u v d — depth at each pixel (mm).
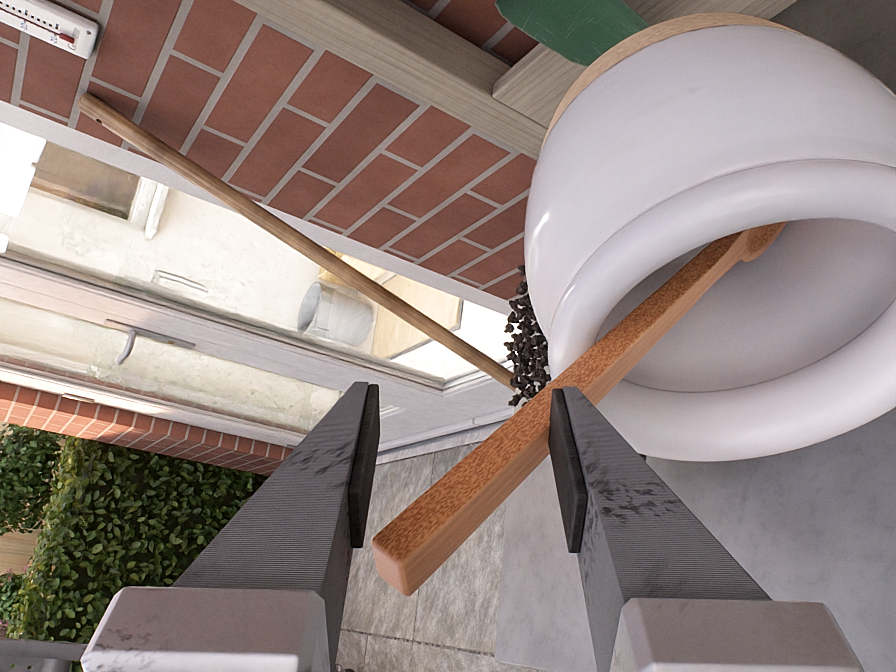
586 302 152
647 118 155
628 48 184
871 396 180
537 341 580
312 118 858
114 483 3136
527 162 893
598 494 111
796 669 79
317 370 1961
